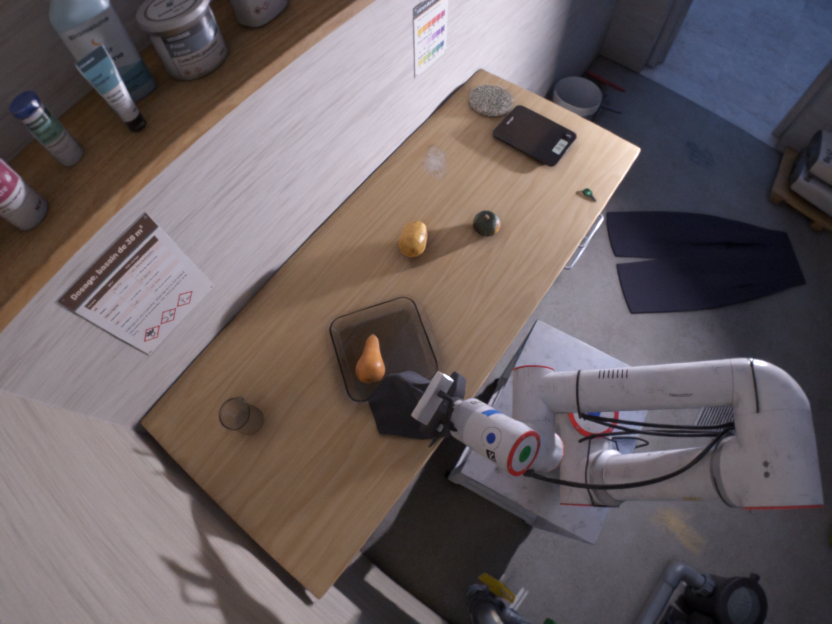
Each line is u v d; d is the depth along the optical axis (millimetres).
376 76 1046
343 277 1165
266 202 990
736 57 2802
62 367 747
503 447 683
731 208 2271
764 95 2642
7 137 472
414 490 1778
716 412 1841
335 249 1200
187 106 502
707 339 1980
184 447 1002
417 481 1792
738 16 3022
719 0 3110
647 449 1799
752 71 2743
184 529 775
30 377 693
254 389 1054
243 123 800
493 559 1660
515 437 681
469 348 1077
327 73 903
